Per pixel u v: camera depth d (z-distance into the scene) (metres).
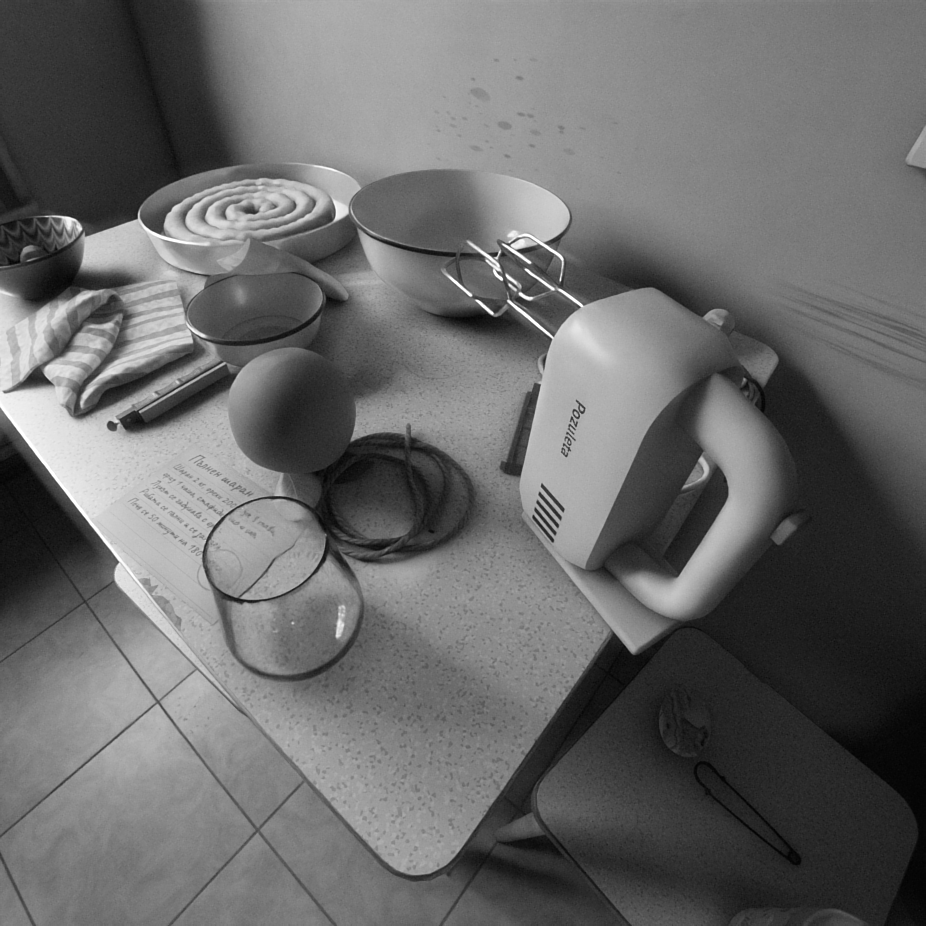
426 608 0.348
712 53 0.478
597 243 0.679
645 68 0.523
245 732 0.954
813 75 0.439
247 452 0.365
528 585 0.363
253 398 0.343
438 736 0.293
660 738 0.566
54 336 0.497
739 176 0.525
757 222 0.539
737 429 0.228
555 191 0.675
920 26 0.378
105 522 0.383
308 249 0.651
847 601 0.727
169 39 1.015
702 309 0.636
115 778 0.885
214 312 0.525
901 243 0.465
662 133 0.550
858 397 0.569
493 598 0.355
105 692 0.987
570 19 0.540
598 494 0.293
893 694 0.760
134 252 0.690
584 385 0.266
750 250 0.560
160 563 0.362
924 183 0.430
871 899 0.463
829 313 0.542
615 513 0.300
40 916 0.745
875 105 0.423
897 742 0.706
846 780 0.536
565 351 0.272
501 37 0.599
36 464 1.382
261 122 0.979
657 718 0.581
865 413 0.573
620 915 0.457
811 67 0.436
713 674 0.618
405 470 0.432
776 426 0.656
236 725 0.961
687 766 0.546
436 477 0.428
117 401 0.478
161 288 0.598
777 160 0.494
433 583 0.362
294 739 0.288
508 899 0.794
